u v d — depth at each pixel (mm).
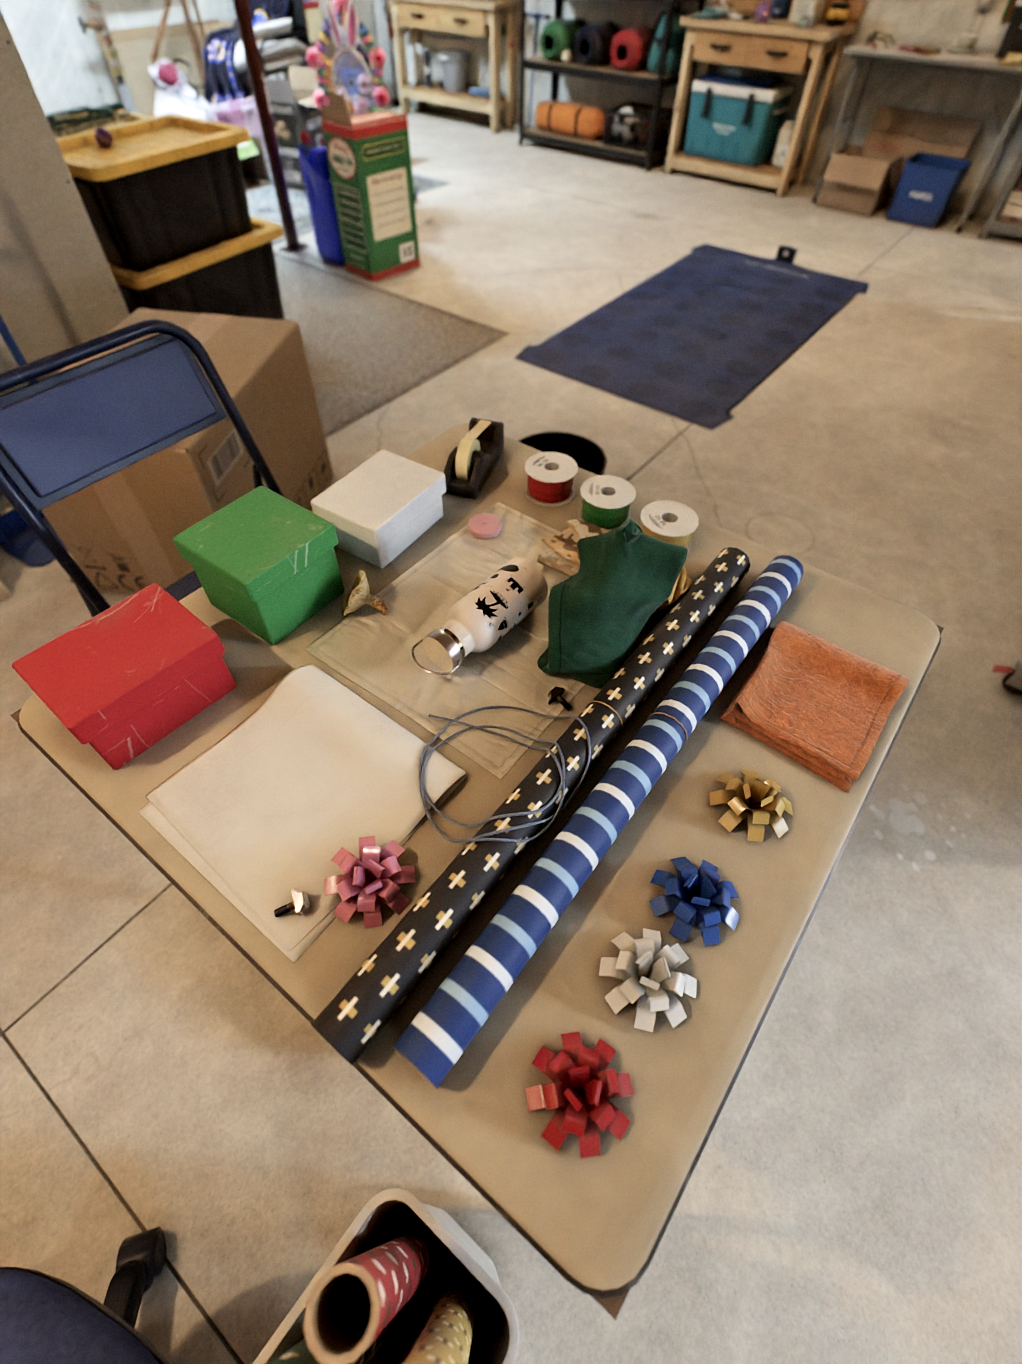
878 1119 1106
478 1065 535
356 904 603
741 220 4059
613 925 608
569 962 587
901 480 2297
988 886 1366
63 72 4839
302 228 3897
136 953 1266
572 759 670
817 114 4245
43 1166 1056
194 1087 1127
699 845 660
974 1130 1097
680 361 2810
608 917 613
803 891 630
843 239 3857
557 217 4065
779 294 3279
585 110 4829
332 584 860
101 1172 1054
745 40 3970
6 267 1920
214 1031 1182
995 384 2747
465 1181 1049
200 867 640
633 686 732
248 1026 1187
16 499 1029
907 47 3644
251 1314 949
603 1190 485
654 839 663
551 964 586
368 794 689
